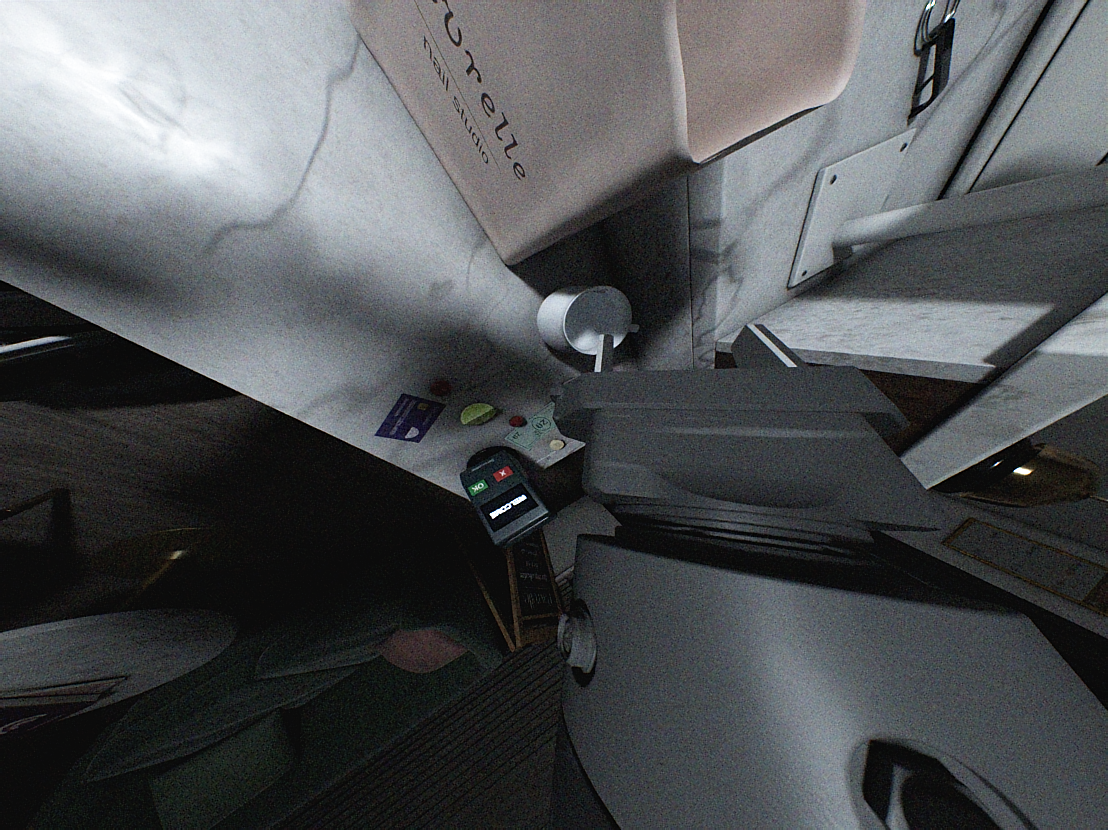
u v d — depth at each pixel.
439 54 0.118
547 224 0.154
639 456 0.073
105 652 0.631
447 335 0.267
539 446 0.437
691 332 0.287
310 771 1.072
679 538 0.056
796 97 0.099
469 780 1.006
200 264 0.171
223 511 0.927
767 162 0.174
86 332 0.408
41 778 1.078
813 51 0.089
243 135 0.152
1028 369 0.128
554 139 0.109
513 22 0.087
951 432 0.170
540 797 0.909
